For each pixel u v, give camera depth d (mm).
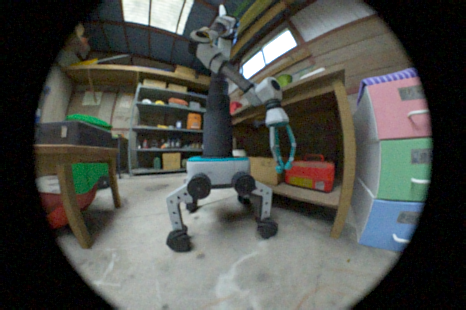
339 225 229
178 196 325
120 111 1308
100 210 296
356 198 326
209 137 444
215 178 395
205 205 680
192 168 376
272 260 228
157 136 1830
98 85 883
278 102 291
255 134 1301
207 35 230
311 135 780
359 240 140
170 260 208
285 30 801
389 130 114
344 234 219
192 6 668
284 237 334
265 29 1027
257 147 1365
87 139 197
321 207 489
